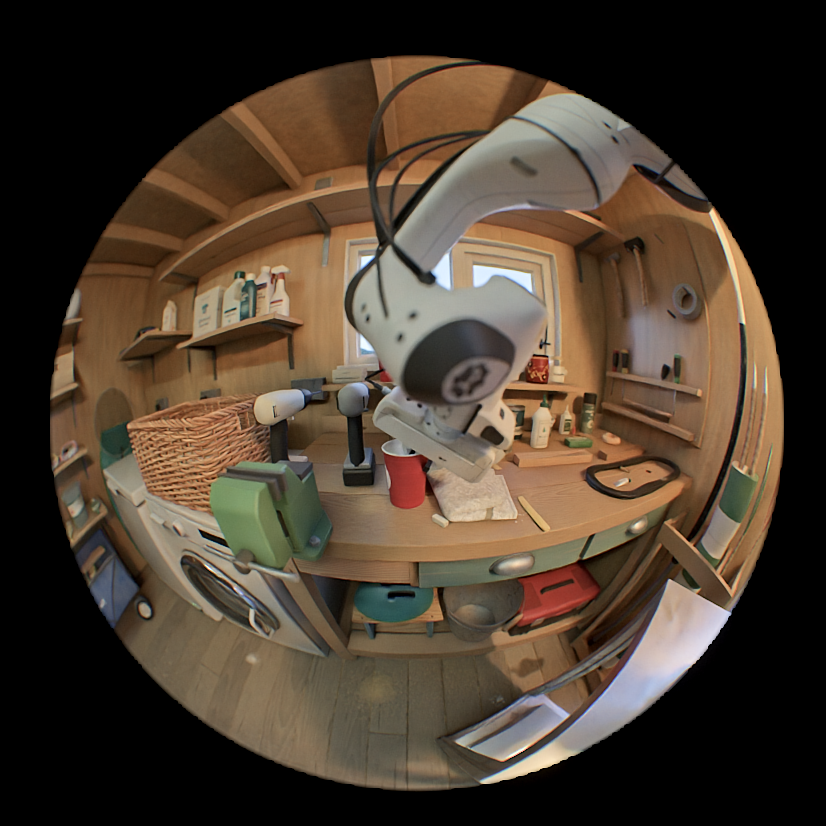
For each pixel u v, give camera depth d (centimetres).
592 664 18.9
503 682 45.8
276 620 49.6
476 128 30.8
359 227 68.5
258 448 56.0
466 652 56.7
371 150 10.7
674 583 12.4
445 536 34.4
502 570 36.3
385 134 33.8
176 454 33.8
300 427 91.0
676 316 35.1
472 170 10.2
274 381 85.5
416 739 20.6
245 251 65.1
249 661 41.6
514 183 9.9
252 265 70.1
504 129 5.3
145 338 45.1
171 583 48.8
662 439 50.9
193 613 49.8
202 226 55.7
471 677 51.7
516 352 20.1
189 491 36.6
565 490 44.1
